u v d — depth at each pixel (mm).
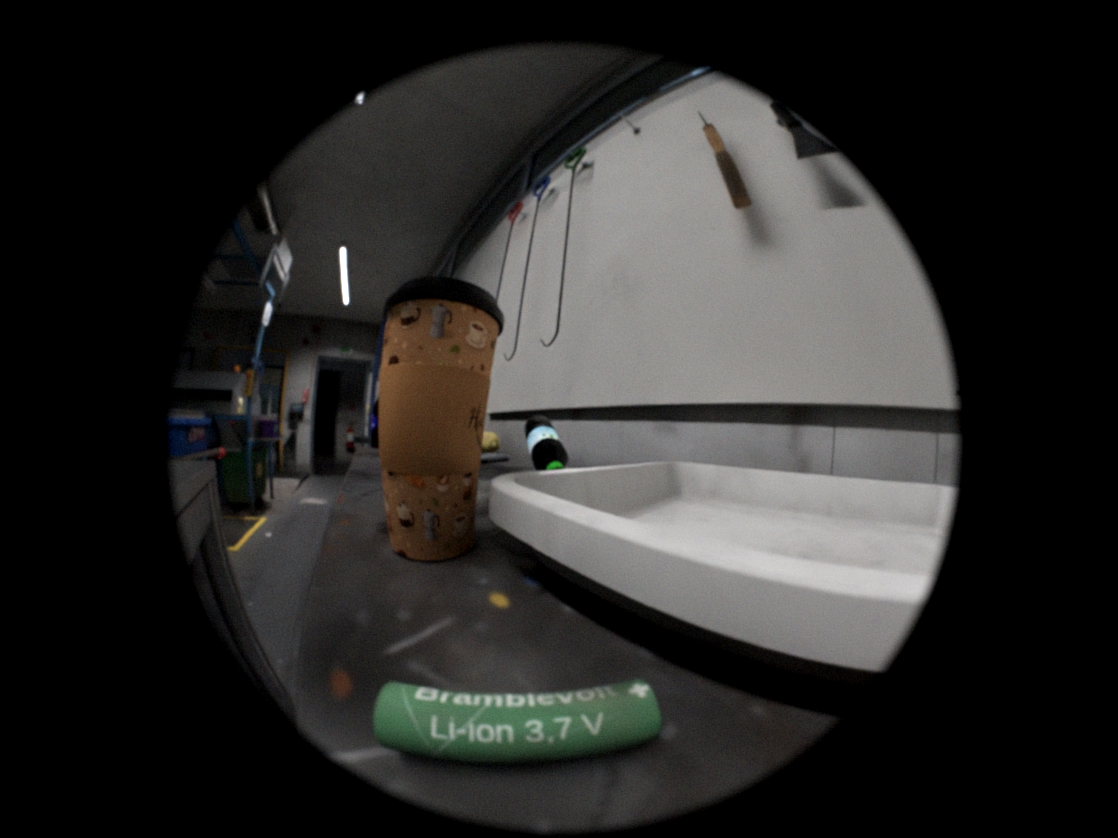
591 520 86
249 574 727
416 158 978
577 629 89
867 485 160
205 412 912
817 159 149
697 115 285
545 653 74
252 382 1306
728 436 360
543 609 102
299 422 3061
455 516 138
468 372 134
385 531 157
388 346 122
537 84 570
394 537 129
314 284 2174
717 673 58
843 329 207
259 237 795
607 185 520
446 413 128
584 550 84
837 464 232
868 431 198
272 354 3280
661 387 434
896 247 110
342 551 115
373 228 1579
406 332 117
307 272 1885
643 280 457
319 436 6095
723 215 315
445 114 690
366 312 3310
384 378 122
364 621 70
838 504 181
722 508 263
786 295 264
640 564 69
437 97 556
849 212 150
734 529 193
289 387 2888
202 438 563
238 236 533
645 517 235
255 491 1469
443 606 93
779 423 300
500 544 168
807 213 205
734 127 236
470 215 1634
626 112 456
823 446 249
